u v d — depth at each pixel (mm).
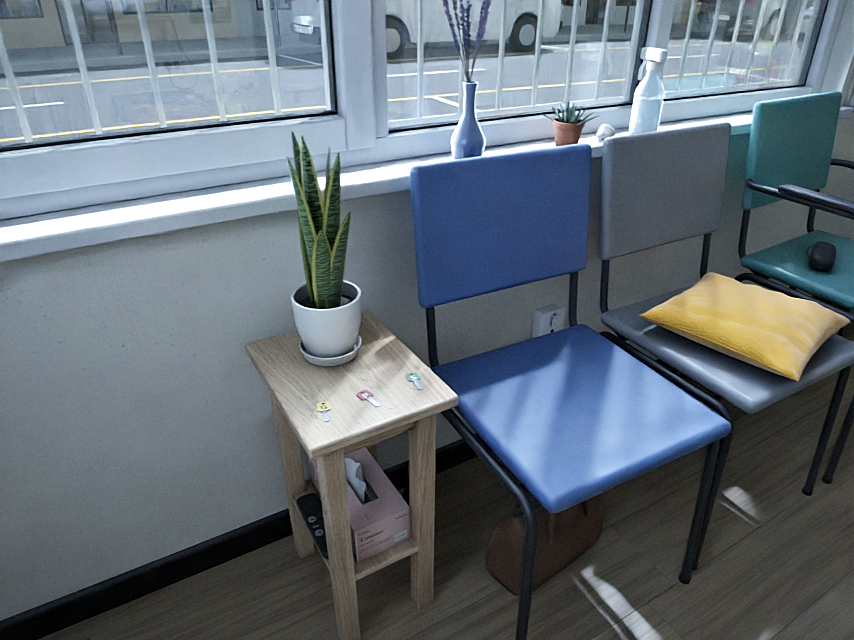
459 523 1459
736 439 1731
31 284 911
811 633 1207
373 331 1155
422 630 1215
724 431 1074
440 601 1273
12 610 1139
